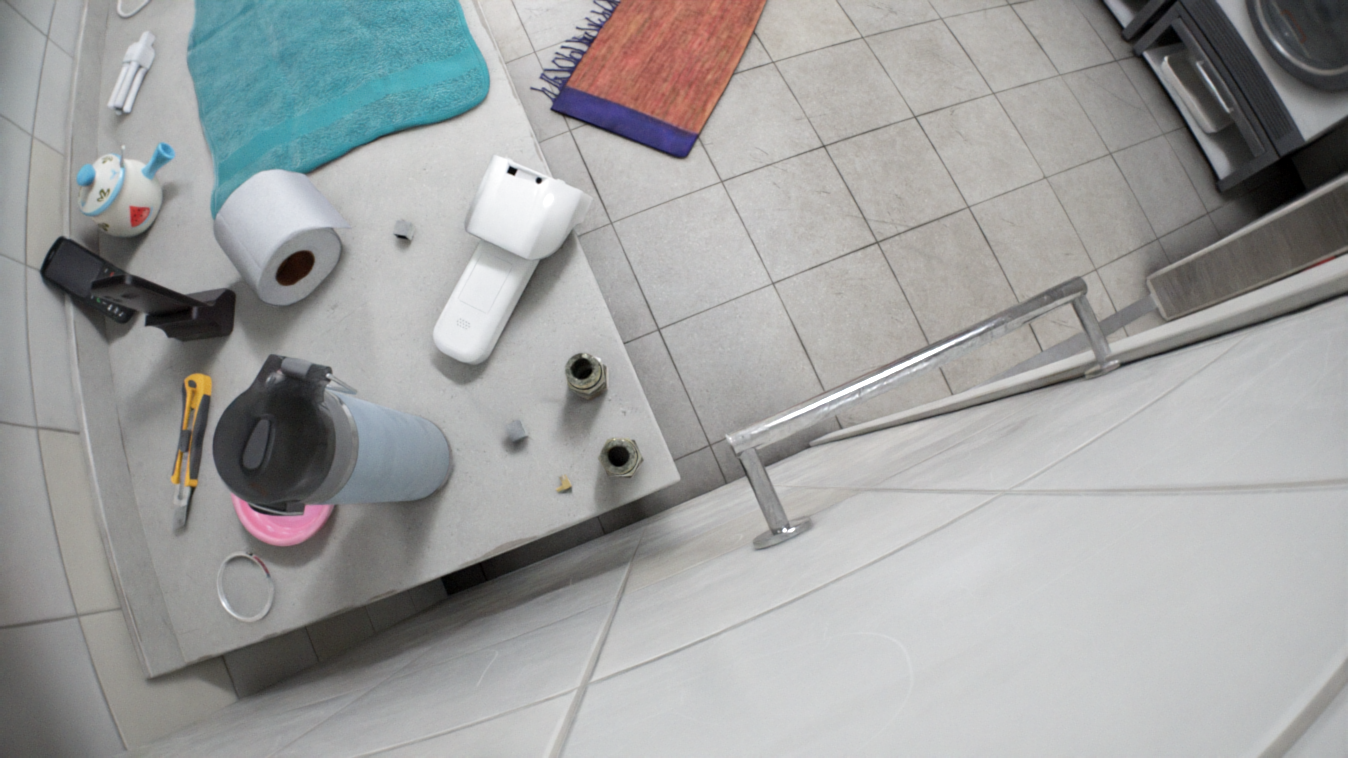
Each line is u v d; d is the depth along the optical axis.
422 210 0.612
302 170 0.616
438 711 0.272
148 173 0.579
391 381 0.581
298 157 0.617
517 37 1.647
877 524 0.310
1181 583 0.101
